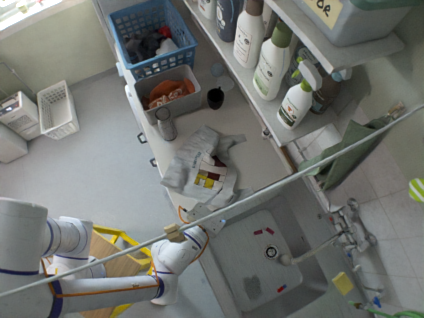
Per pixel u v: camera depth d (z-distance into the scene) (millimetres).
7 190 2006
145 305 1683
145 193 2012
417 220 545
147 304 1686
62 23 1686
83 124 2255
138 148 2159
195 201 1091
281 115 690
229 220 1124
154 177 2062
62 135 2159
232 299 935
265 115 725
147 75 1198
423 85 416
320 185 959
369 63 538
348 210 796
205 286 1742
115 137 2200
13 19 1457
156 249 861
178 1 1379
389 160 593
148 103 1226
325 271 966
